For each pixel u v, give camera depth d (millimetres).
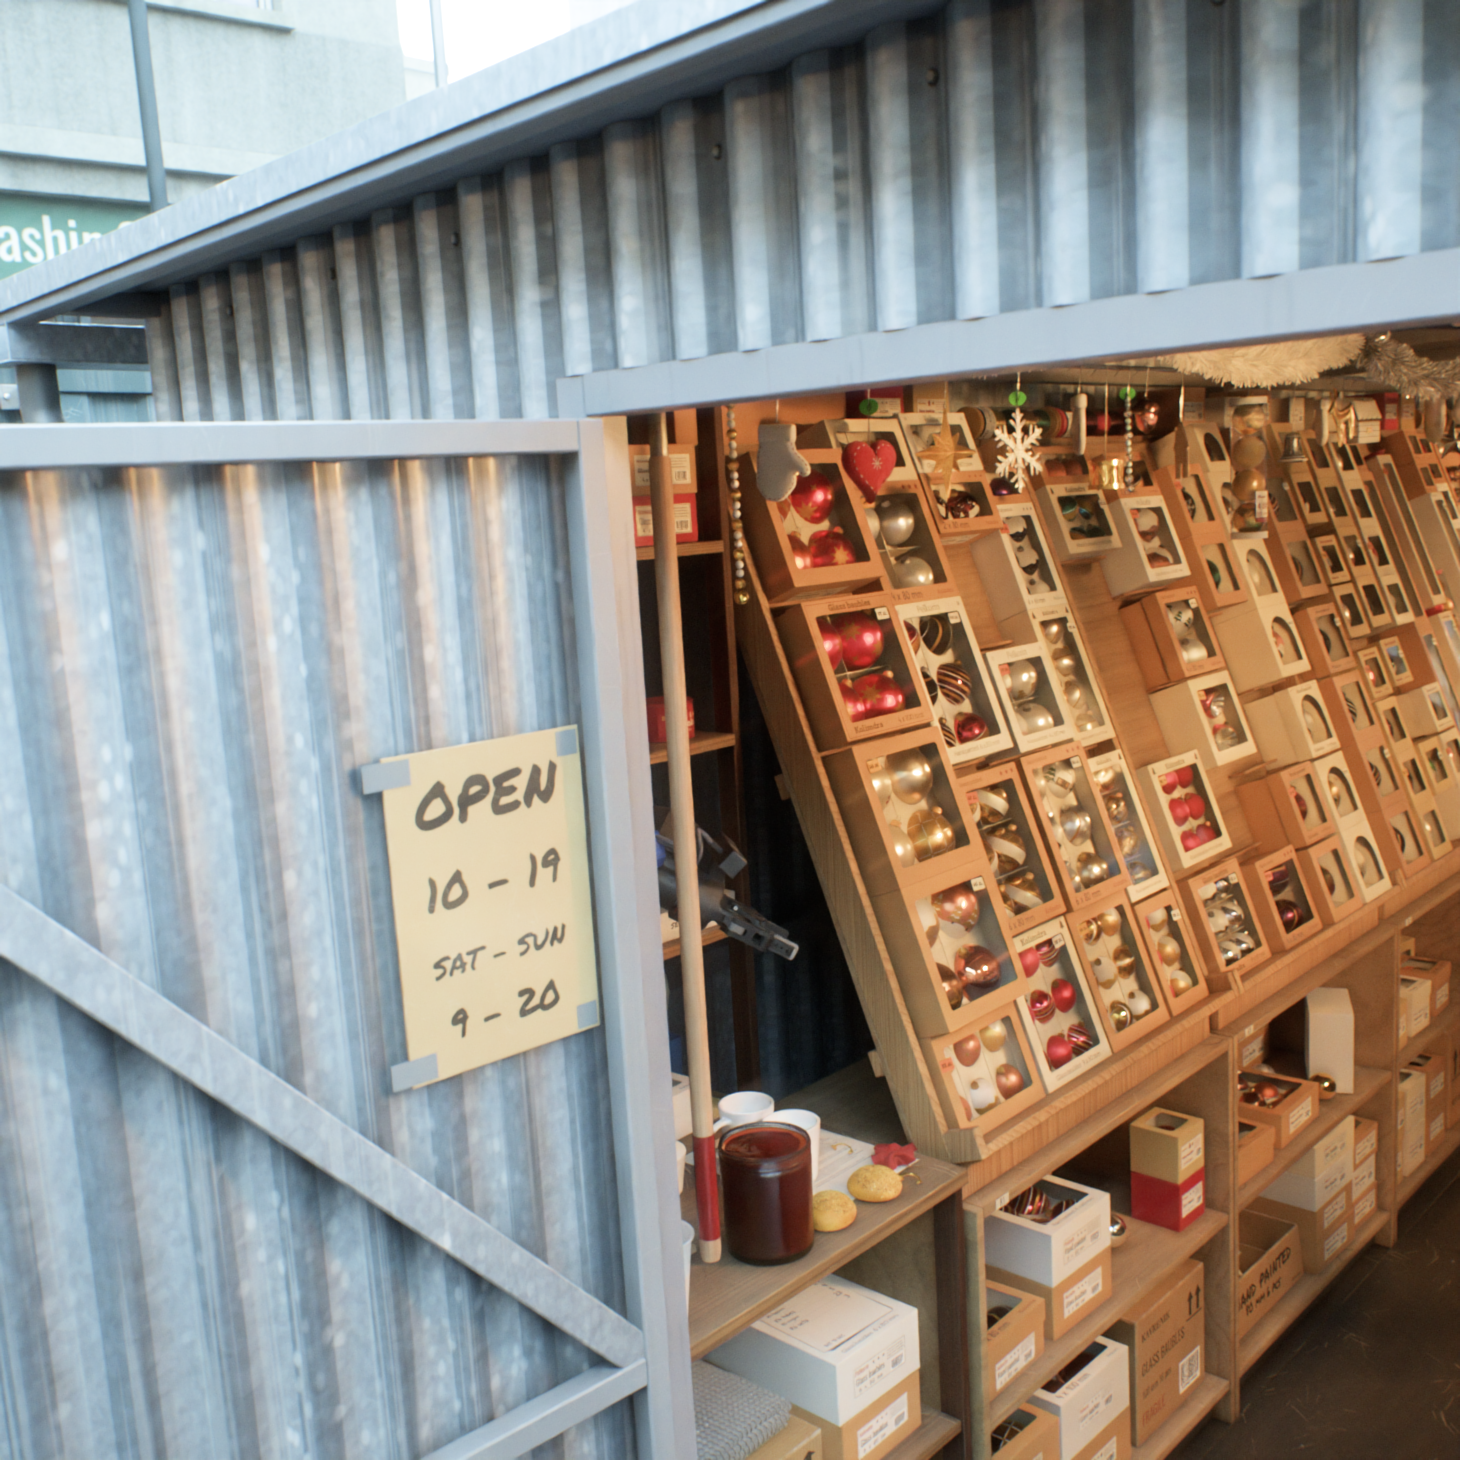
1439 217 925
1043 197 1091
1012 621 2839
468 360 1573
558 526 1423
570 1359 1517
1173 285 1033
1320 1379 3101
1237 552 3403
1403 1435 2909
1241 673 3437
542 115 1215
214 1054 1195
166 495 1175
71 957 1114
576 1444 1532
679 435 2462
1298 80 962
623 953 1466
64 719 1127
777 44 1203
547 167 1449
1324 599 3723
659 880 1957
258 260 1808
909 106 1158
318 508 1248
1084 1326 2545
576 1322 1467
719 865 1933
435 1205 1346
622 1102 1491
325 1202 1313
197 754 1209
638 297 1380
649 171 1359
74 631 1135
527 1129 1444
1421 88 914
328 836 1282
